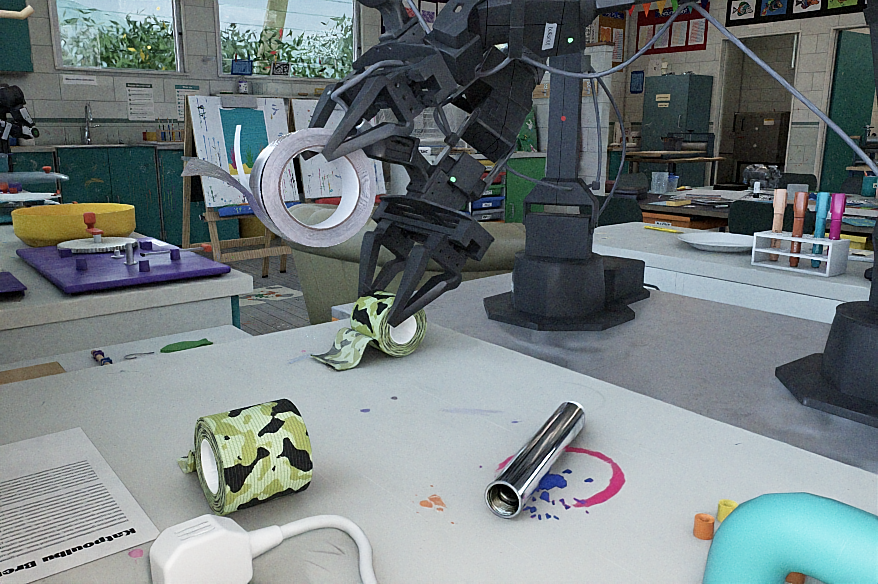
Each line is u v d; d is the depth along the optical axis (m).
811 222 2.811
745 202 2.945
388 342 0.657
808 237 1.269
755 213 2.935
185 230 4.321
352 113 0.578
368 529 0.384
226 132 4.116
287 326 3.667
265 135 4.277
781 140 10.198
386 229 0.701
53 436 0.496
